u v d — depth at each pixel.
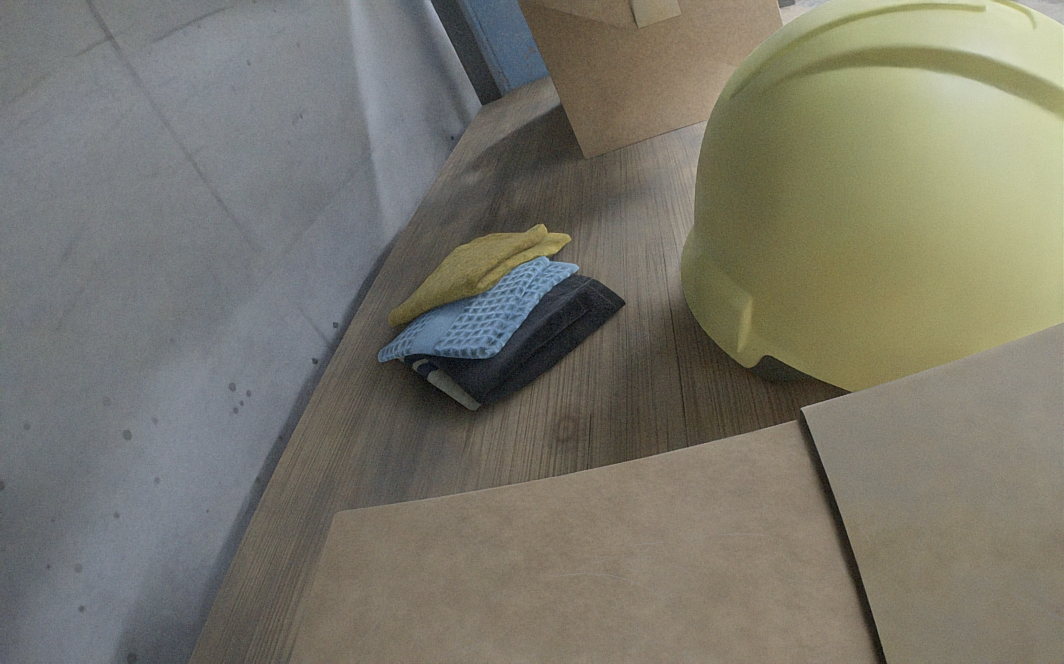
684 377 0.301
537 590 0.069
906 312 0.170
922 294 0.163
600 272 0.416
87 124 0.336
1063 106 0.124
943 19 0.148
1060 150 0.126
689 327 0.330
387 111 0.814
